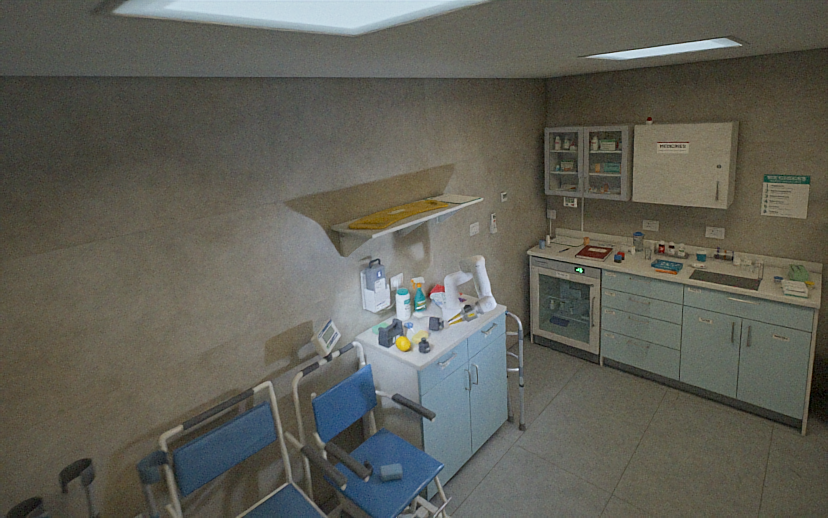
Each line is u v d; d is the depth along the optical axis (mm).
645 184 3426
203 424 2007
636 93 3646
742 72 3153
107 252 1684
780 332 2793
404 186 2857
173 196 1841
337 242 2491
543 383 3504
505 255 3858
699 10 1163
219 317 2024
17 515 1429
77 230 1610
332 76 2329
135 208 1742
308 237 2346
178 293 1885
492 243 3688
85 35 932
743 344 2941
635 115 3679
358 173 2565
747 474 2551
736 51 2614
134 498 1819
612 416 3089
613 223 3950
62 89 1548
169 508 1762
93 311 1665
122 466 1777
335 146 2430
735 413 3033
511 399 3342
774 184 3131
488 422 2840
